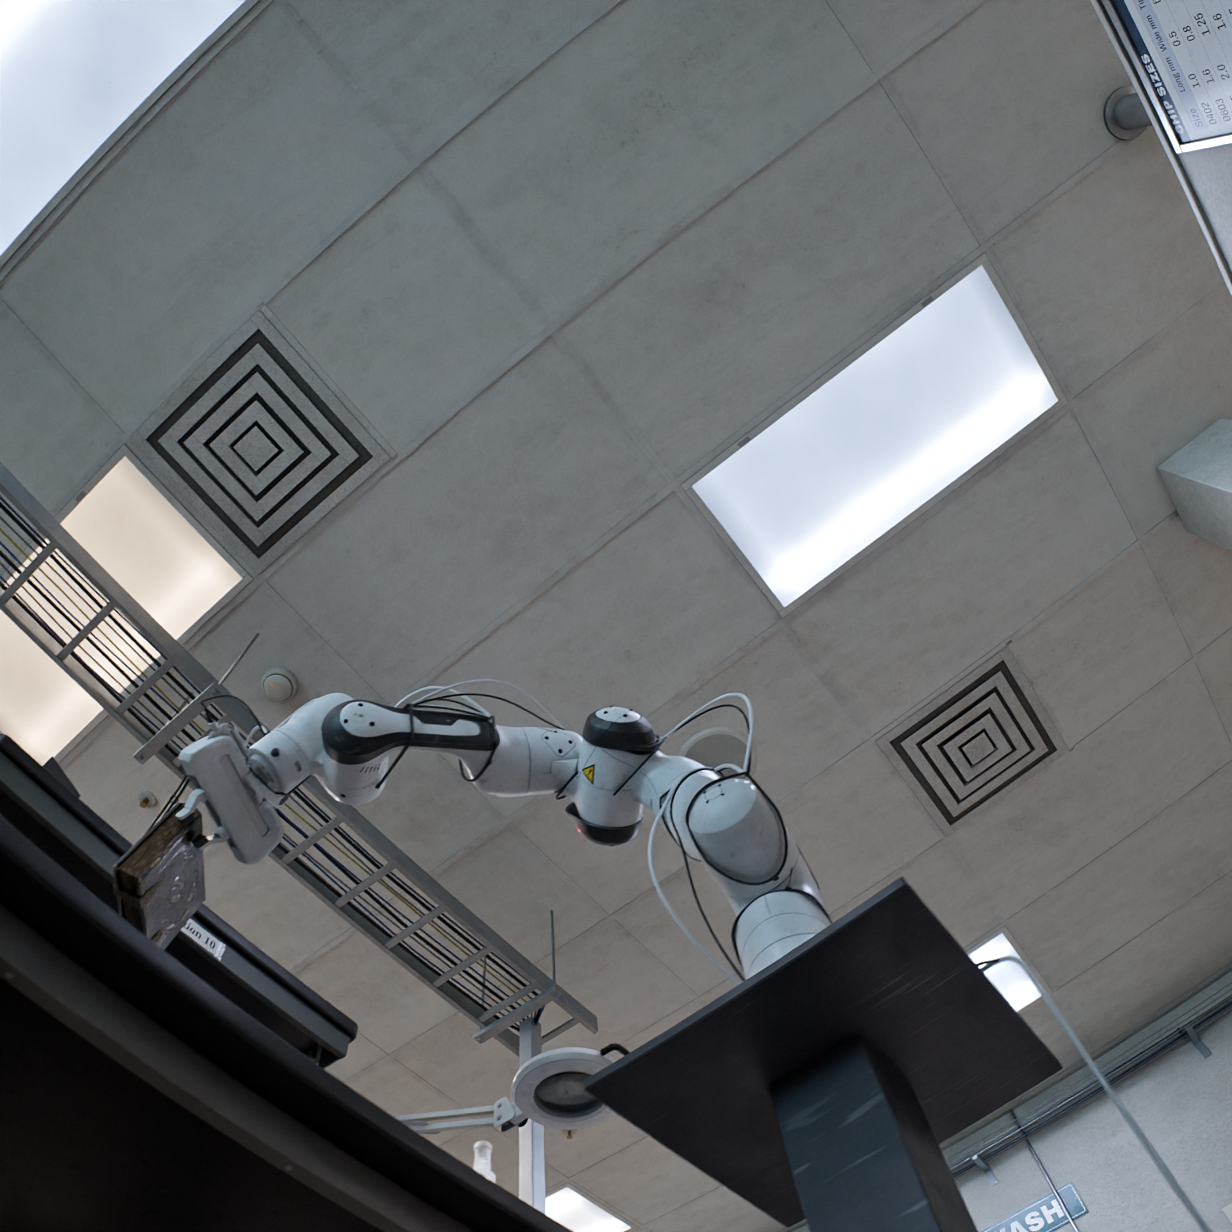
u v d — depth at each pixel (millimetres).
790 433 2664
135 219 2282
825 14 2222
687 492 2706
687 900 3305
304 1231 1014
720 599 2854
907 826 3260
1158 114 1777
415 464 2616
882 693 3032
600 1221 4068
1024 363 2630
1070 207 2460
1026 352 2617
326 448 2559
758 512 2750
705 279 2479
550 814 3111
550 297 2466
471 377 2534
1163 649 3067
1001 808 3270
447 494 2658
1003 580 2908
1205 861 3493
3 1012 846
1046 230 2483
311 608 2758
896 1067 747
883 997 710
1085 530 2862
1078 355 2634
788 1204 817
